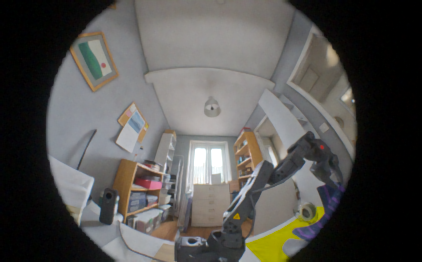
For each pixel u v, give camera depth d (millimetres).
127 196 481
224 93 1478
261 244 67
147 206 743
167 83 1317
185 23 551
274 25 367
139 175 990
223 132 2559
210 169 2308
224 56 930
